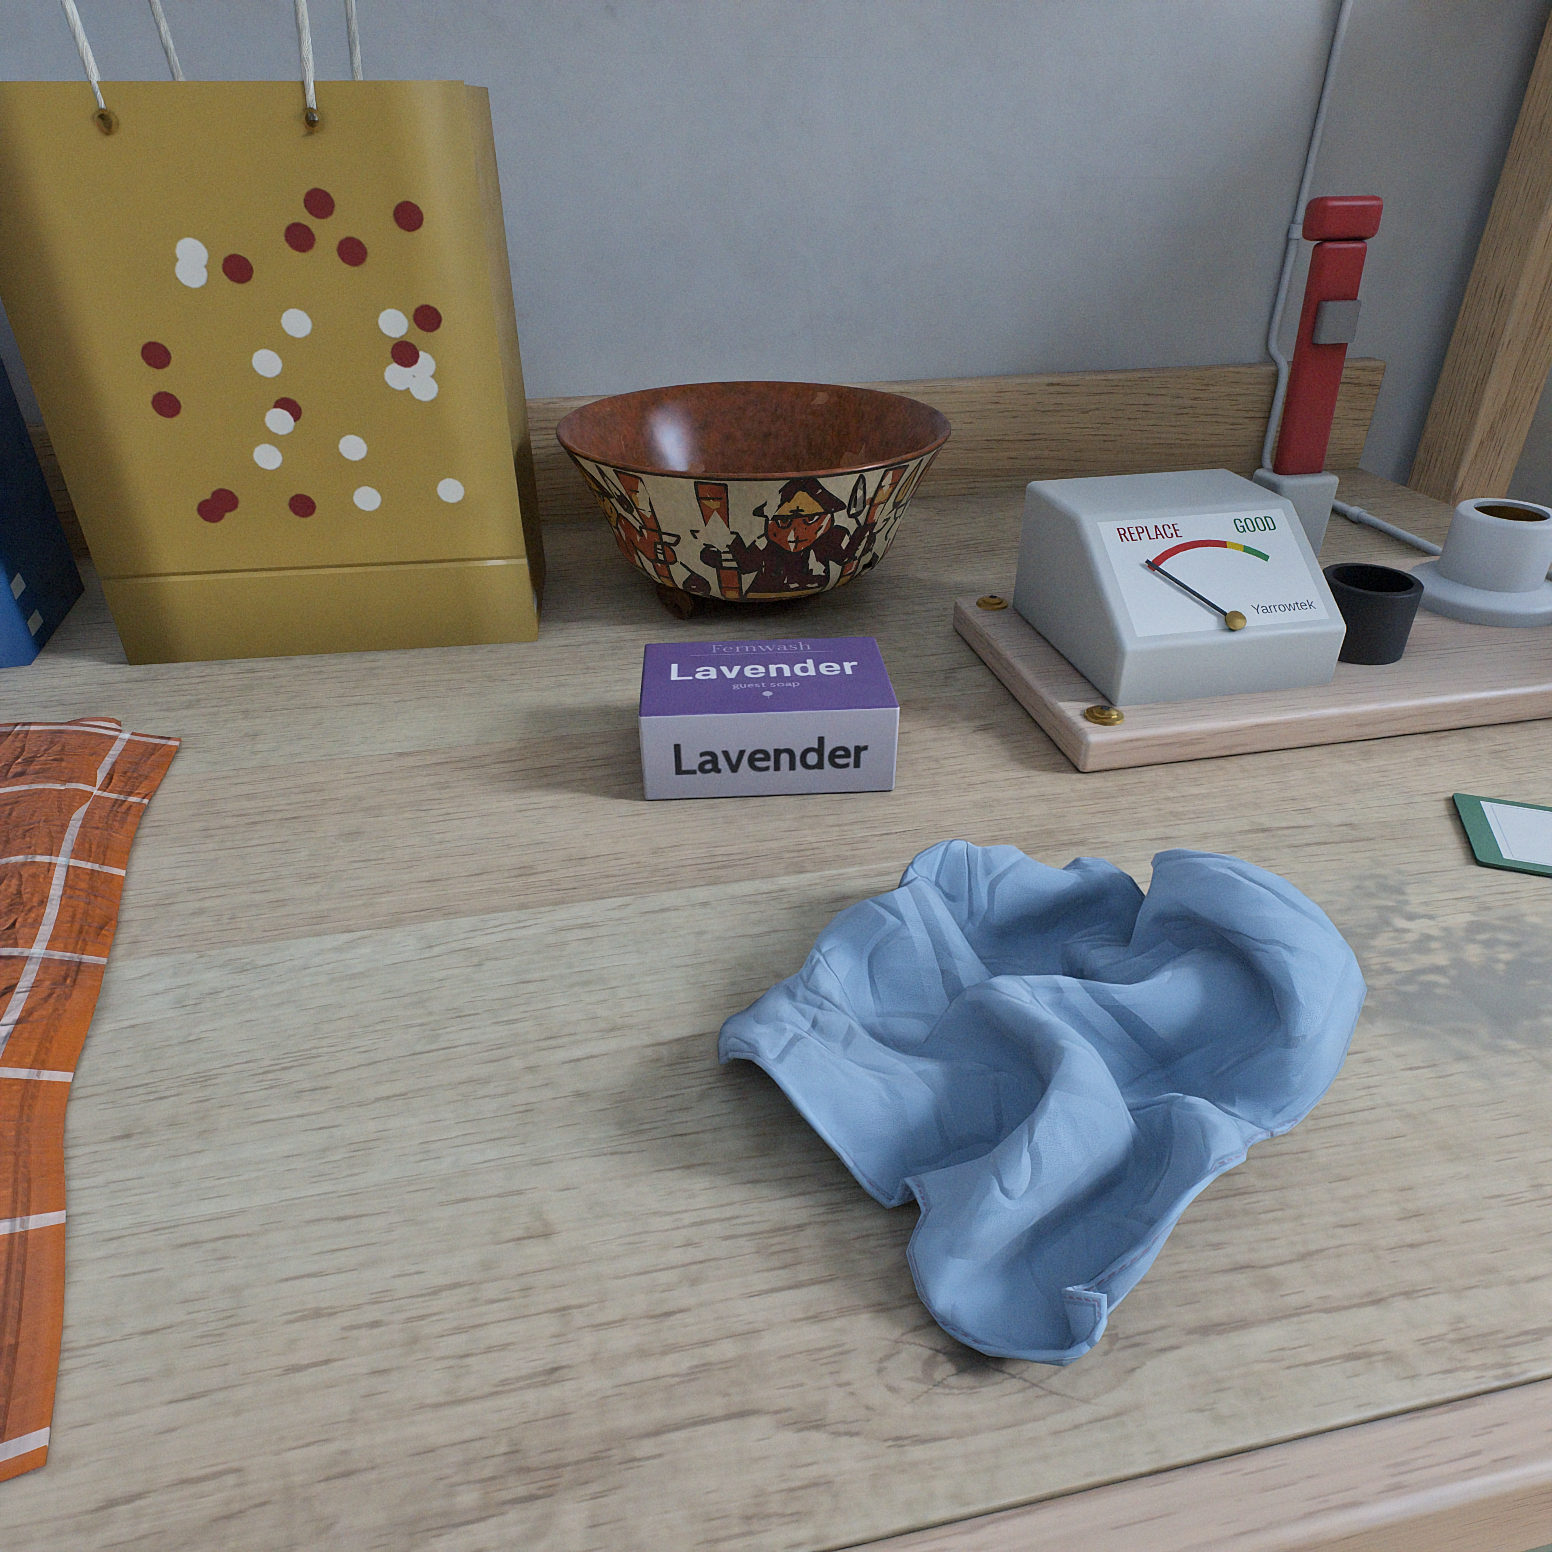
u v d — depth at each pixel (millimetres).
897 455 554
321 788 392
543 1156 252
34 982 289
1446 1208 239
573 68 552
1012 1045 249
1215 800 382
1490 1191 242
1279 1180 245
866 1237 233
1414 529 632
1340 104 638
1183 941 272
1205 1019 250
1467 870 346
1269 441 710
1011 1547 182
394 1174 248
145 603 469
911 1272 226
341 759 410
